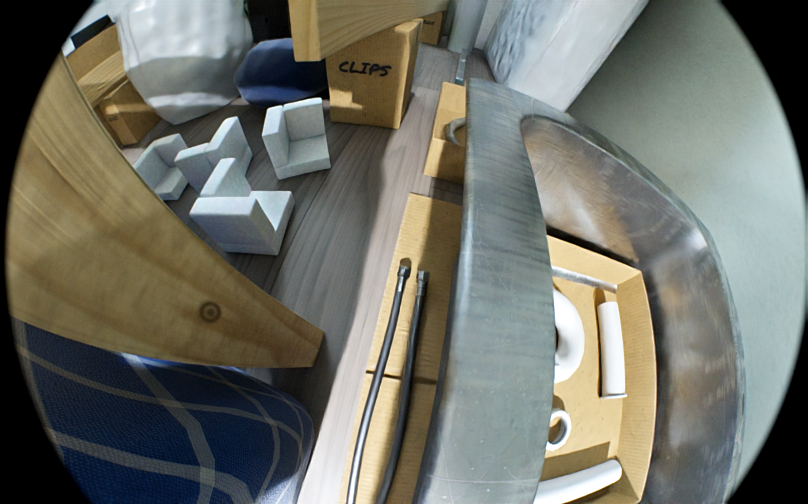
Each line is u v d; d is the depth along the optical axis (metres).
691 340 0.154
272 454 0.077
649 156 0.364
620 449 0.174
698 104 0.166
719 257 0.149
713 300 0.130
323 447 0.186
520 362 0.058
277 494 0.069
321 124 0.345
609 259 0.259
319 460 0.177
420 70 0.668
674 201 0.156
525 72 0.444
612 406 0.216
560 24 0.286
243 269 0.265
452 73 0.700
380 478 0.171
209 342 0.067
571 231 0.252
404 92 0.368
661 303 0.231
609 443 0.187
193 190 0.312
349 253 0.299
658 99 0.290
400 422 0.197
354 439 0.190
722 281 0.119
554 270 0.309
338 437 0.194
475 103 0.129
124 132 0.314
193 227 0.279
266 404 0.115
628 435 0.175
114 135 0.310
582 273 0.308
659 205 0.166
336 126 0.430
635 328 0.247
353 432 0.194
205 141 0.380
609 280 0.307
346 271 0.287
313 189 0.341
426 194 0.365
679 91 0.210
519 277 0.071
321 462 0.176
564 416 0.196
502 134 0.113
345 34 0.140
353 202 0.339
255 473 0.058
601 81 0.520
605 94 0.513
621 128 0.463
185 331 0.053
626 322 0.270
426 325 0.261
